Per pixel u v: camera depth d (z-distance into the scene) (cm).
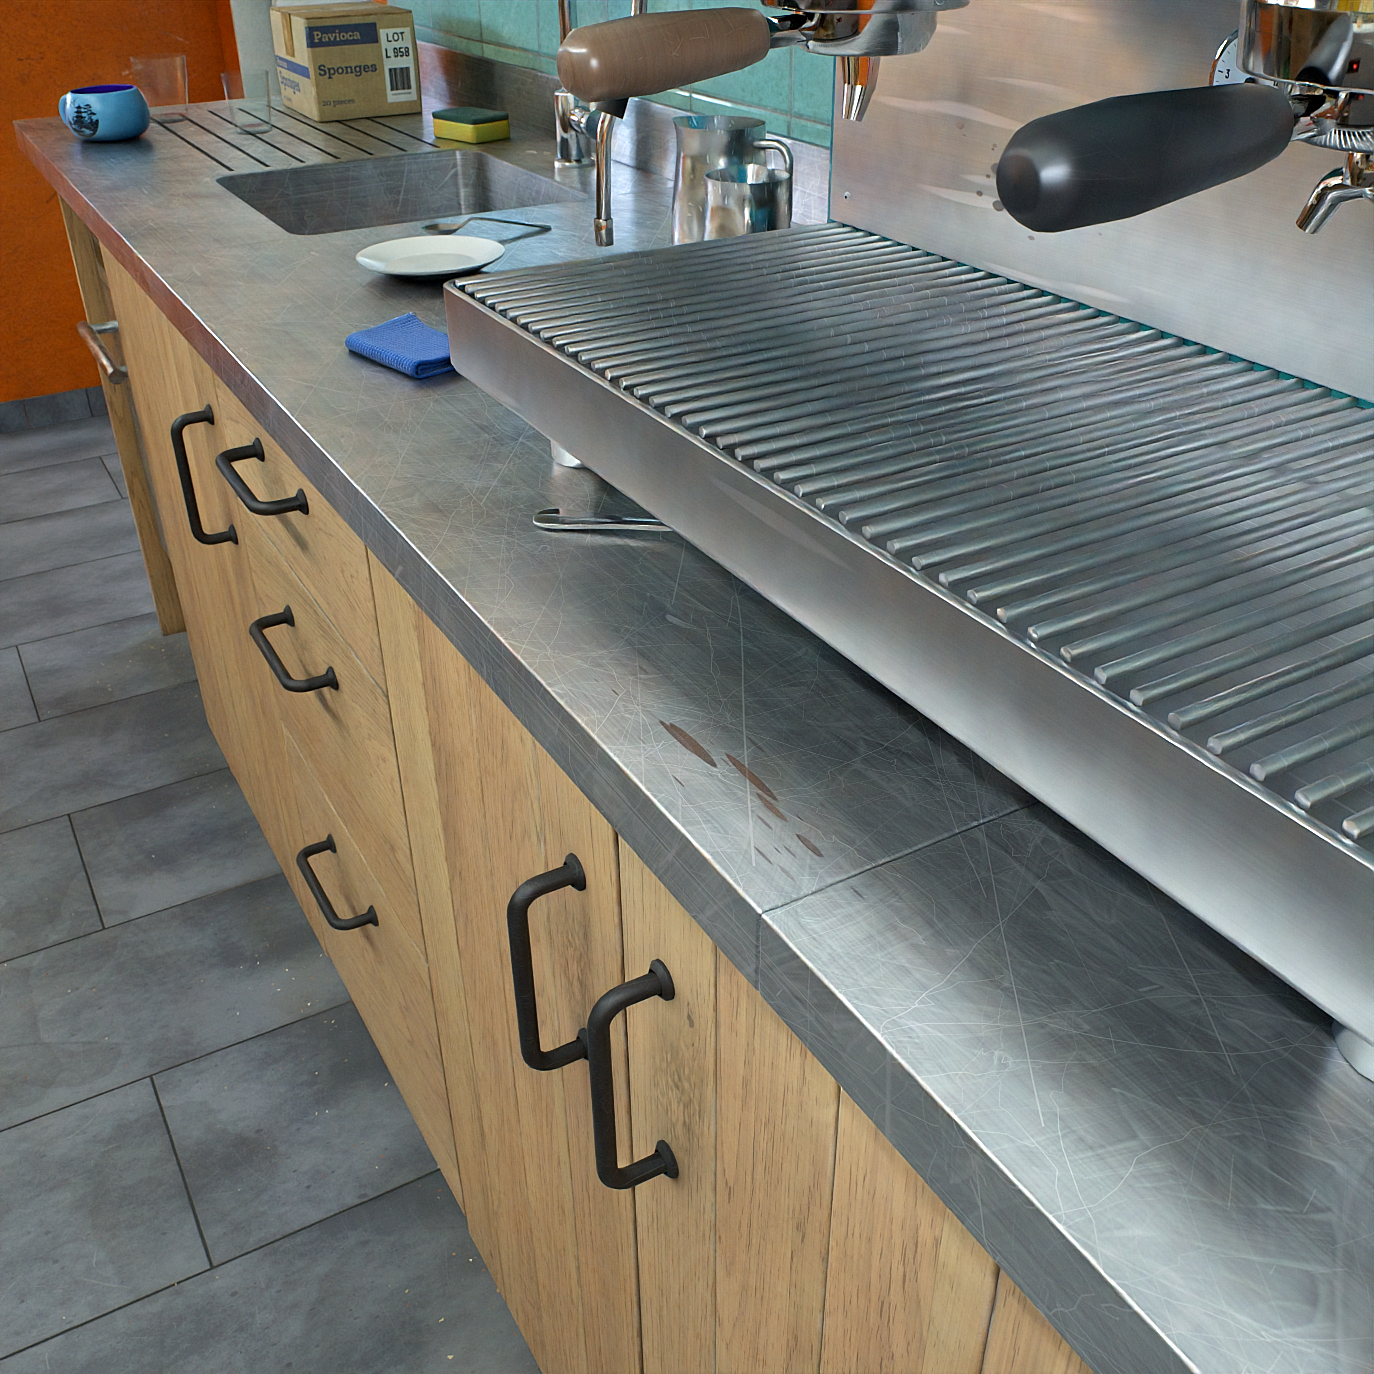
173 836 199.8
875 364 65.3
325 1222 142.8
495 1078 102.3
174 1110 155.8
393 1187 146.6
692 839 52.2
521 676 64.4
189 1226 142.4
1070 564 46.9
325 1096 157.5
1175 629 52.0
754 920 49.0
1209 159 38.8
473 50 198.0
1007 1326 45.5
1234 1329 34.5
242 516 131.9
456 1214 143.6
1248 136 39.4
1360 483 53.5
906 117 81.8
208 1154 150.4
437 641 83.5
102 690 235.2
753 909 48.9
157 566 244.7
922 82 79.8
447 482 82.0
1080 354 67.5
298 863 133.9
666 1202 74.2
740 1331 69.4
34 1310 134.0
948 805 53.8
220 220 143.2
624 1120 76.8
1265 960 37.4
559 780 70.5
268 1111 155.6
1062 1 69.1
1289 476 53.5
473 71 198.6
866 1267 54.0
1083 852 51.2
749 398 62.3
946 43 77.2
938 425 58.9
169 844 198.2
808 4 61.3
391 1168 148.7
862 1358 56.8
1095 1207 37.8
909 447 56.6
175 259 129.2
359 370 100.2
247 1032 166.2
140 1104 156.6
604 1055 64.5
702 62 60.6
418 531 76.1
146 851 196.8
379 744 105.7
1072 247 73.2
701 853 51.6
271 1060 162.3
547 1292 107.2
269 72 317.1
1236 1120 40.3
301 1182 147.2
